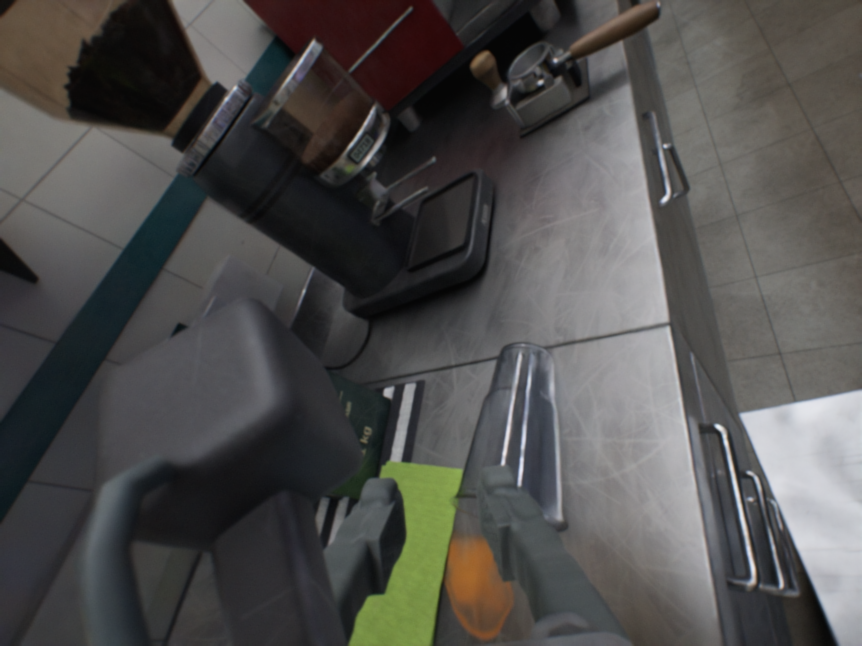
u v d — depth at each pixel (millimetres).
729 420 754
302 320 732
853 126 1172
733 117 1458
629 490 306
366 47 808
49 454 455
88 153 551
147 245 577
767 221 1205
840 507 311
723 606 251
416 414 502
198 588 521
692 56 1743
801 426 348
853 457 319
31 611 402
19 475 433
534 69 572
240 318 52
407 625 372
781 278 1108
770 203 1225
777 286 1106
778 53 1461
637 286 384
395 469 477
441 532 394
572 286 436
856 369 919
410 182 861
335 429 53
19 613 413
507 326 472
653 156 803
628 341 364
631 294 384
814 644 773
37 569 429
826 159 1178
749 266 1178
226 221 679
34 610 397
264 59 817
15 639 392
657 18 518
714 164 1418
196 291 616
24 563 423
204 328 53
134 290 552
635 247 406
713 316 1007
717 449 563
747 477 565
